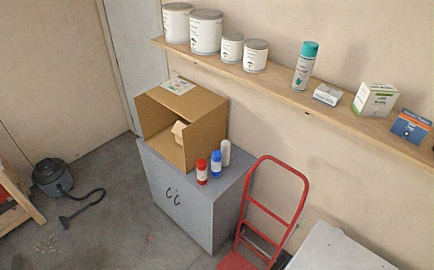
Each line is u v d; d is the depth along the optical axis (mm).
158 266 1956
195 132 1409
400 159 1007
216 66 1151
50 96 2237
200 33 1169
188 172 1569
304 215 1663
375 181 1149
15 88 1949
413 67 805
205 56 1232
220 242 1997
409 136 775
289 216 1788
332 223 1509
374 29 836
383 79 903
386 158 1053
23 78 1967
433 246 1067
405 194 1065
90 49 2331
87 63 2378
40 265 1877
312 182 1453
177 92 1563
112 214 2299
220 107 1489
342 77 1016
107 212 2312
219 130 1619
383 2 769
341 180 1295
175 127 1709
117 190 2509
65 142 2594
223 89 1575
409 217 1102
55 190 2261
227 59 1170
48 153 2487
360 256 1231
